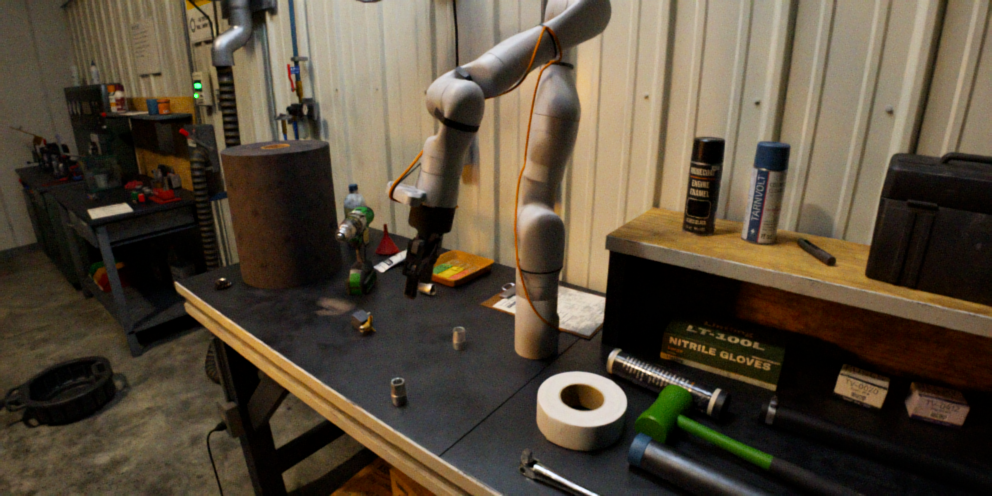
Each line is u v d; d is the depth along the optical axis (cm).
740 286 110.9
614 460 76.2
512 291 134.8
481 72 77.3
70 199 296.8
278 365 112.5
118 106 327.4
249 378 157.6
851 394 86.5
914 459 68.4
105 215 256.0
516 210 98.8
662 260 93.6
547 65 88.8
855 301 73.8
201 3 241.9
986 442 73.8
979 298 66.3
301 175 133.5
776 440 78.6
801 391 91.0
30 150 445.0
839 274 78.8
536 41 79.1
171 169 314.7
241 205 132.7
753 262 84.7
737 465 73.9
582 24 82.1
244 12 199.2
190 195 299.1
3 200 434.5
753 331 101.4
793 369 98.3
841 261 84.5
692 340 99.1
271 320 121.8
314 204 138.7
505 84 78.3
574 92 90.8
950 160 74.3
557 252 97.5
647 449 72.1
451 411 88.6
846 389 86.9
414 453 81.0
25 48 423.8
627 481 71.9
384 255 165.7
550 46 80.4
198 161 233.2
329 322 121.0
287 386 110.6
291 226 135.5
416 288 80.3
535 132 92.5
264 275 138.8
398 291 138.4
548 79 89.8
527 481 72.5
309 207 137.6
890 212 71.9
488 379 98.1
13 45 415.7
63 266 396.6
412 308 128.3
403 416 87.3
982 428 77.2
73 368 248.1
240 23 199.6
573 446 78.4
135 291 329.7
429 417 87.0
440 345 110.7
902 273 73.0
